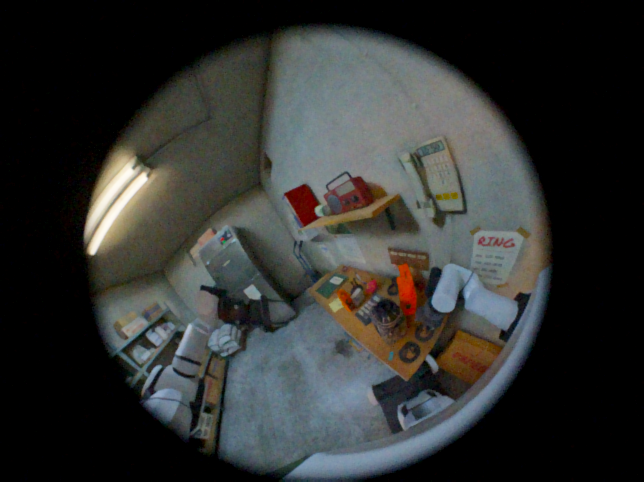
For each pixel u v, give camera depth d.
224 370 1.029
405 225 0.446
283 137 0.625
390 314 0.333
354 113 0.228
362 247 0.846
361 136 0.305
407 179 0.305
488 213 0.097
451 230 0.237
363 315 0.610
